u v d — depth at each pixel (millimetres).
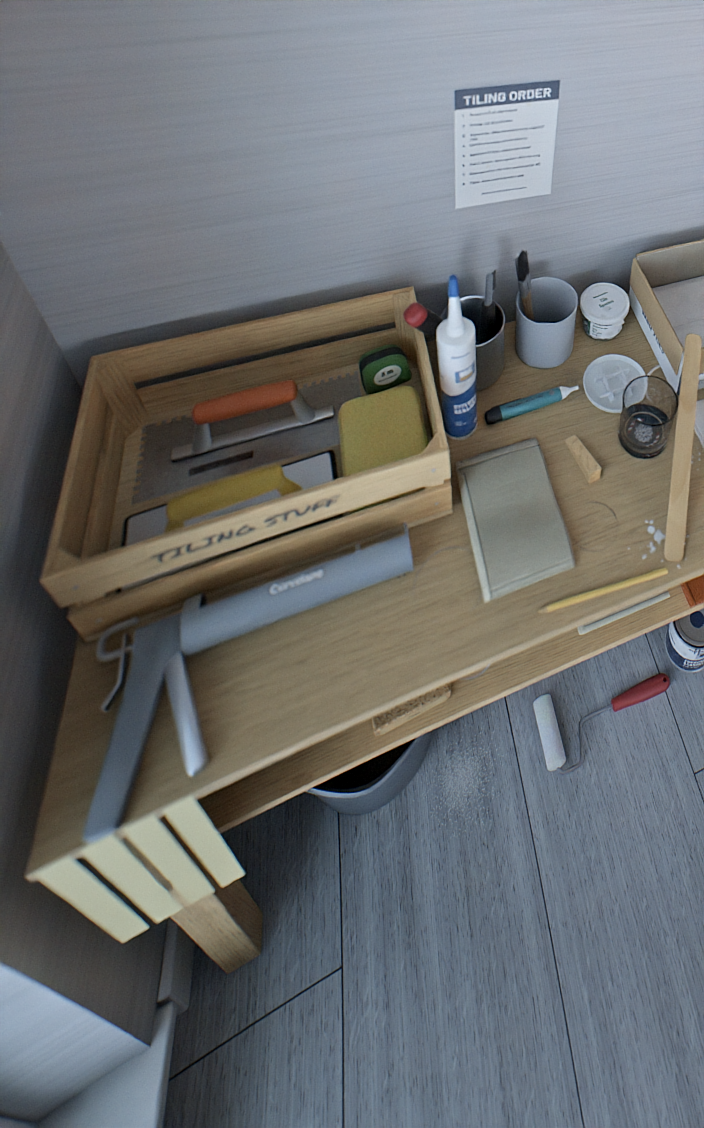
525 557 942
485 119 1028
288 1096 1126
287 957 1213
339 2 854
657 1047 1185
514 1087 1146
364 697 838
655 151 1196
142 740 778
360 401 1051
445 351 967
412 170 1033
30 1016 840
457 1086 1142
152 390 1030
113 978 970
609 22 1014
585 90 1067
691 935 1271
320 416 1076
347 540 942
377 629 889
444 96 982
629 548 992
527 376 1185
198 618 836
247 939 1148
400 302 1100
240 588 909
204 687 833
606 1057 1173
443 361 983
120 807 745
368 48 900
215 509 903
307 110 918
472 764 1401
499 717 1458
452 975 1213
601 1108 1141
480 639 892
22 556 828
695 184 1282
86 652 849
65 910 862
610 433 1122
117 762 764
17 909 773
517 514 989
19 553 823
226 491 906
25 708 806
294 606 866
